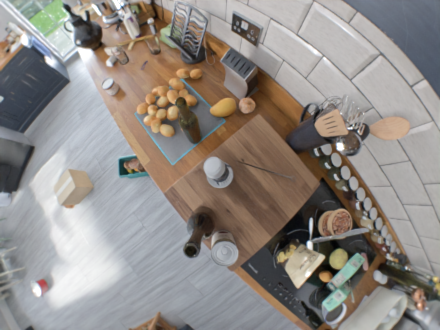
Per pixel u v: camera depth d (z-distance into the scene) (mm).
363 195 430
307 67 359
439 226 201
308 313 402
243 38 450
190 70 631
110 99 596
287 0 247
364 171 406
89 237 1247
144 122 534
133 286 1156
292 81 444
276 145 511
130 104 589
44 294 995
